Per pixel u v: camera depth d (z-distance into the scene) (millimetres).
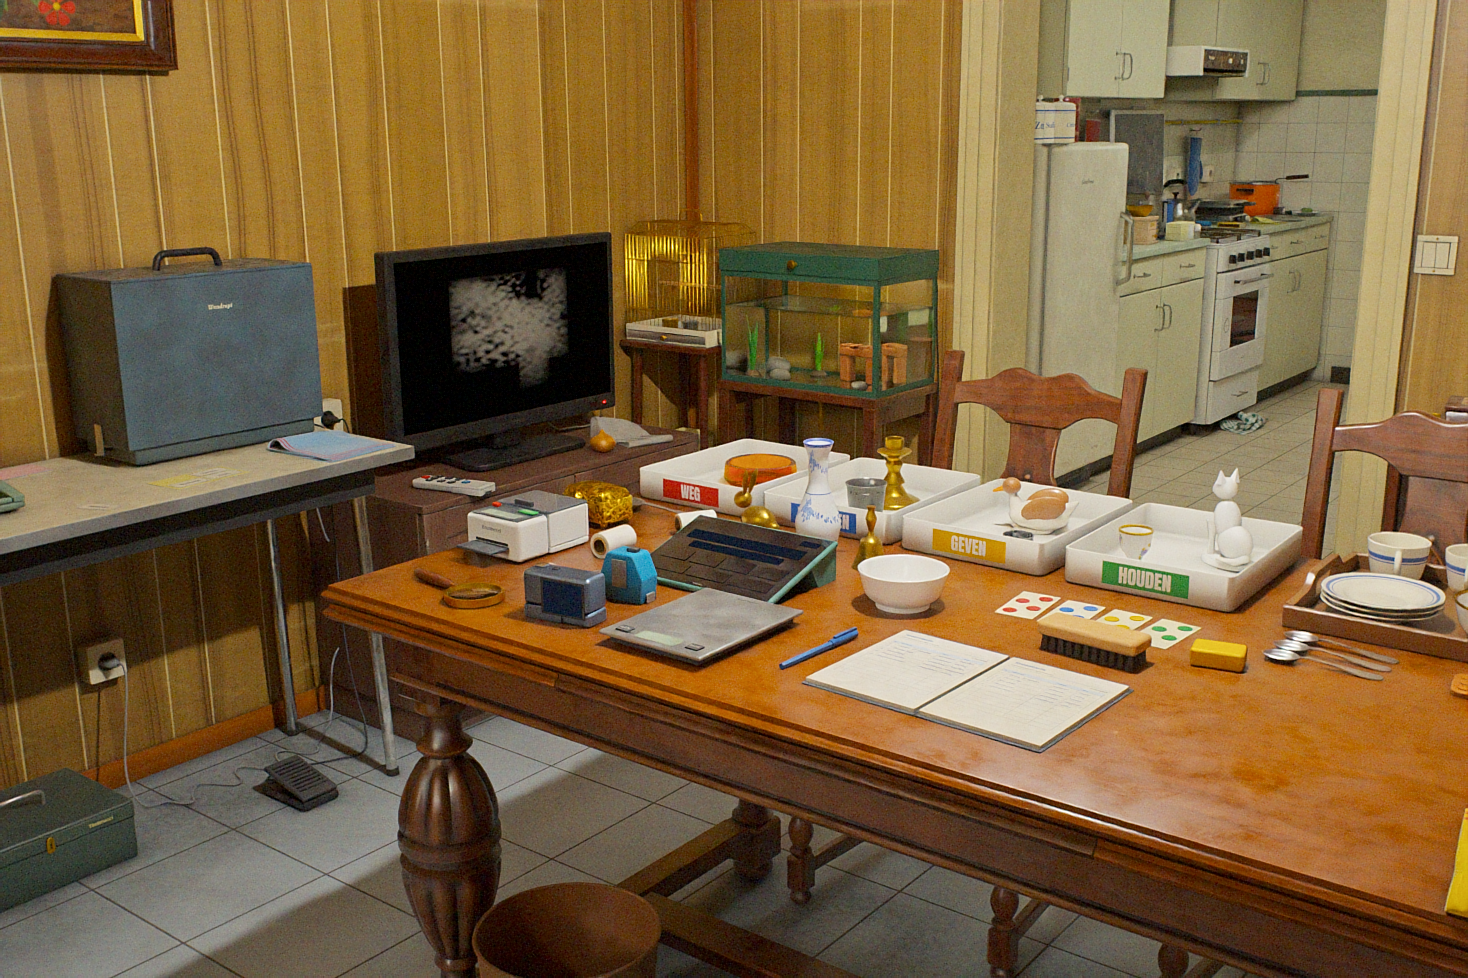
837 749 1524
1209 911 1371
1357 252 7651
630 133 4160
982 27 3721
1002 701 1596
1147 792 1395
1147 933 1410
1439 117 3135
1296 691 1637
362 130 3438
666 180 4311
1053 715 1558
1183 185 7414
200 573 3270
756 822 2734
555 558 2149
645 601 1946
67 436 2980
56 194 2889
